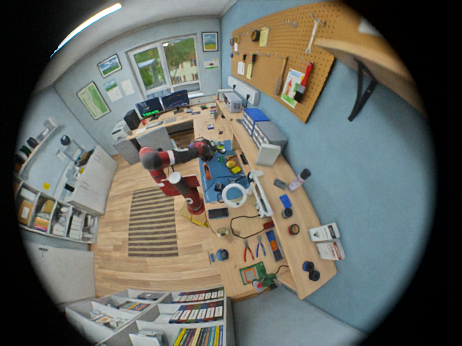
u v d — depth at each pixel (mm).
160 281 1086
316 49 219
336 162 380
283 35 302
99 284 798
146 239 1399
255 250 770
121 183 1938
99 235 1294
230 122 1029
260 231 834
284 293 832
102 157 1667
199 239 1465
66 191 910
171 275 1156
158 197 1793
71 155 1059
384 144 154
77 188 982
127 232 1421
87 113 1172
